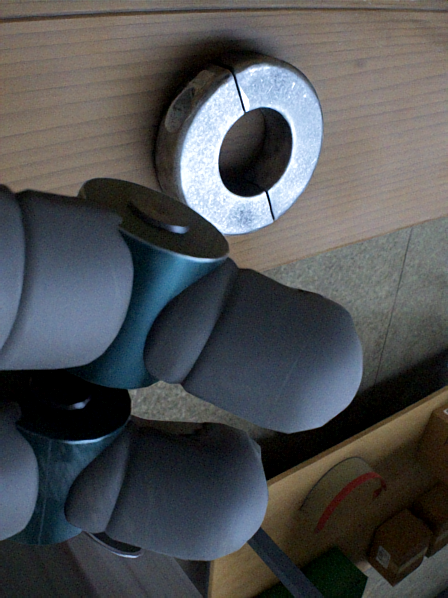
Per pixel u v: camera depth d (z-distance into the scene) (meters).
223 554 0.060
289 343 0.054
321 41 0.215
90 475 0.056
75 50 0.168
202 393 0.057
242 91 0.188
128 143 0.192
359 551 2.432
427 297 2.168
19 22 0.156
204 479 0.058
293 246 0.258
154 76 0.186
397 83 0.248
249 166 0.224
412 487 2.420
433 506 2.482
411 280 2.053
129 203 0.055
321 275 1.761
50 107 0.172
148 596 0.384
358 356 0.058
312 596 1.413
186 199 0.195
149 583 0.399
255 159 0.224
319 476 1.905
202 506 0.057
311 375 0.054
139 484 0.056
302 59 0.214
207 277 0.054
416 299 2.130
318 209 0.256
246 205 0.211
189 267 0.052
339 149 0.247
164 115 0.190
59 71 0.168
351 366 0.057
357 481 1.877
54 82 0.169
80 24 0.165
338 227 0.269
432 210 0.305
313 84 0.223
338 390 0.056
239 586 1.969
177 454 0.058
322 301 0.059
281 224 0.248
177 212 0.058
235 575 1.914
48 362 0.050
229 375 0.055
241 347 0.054
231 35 0.194
